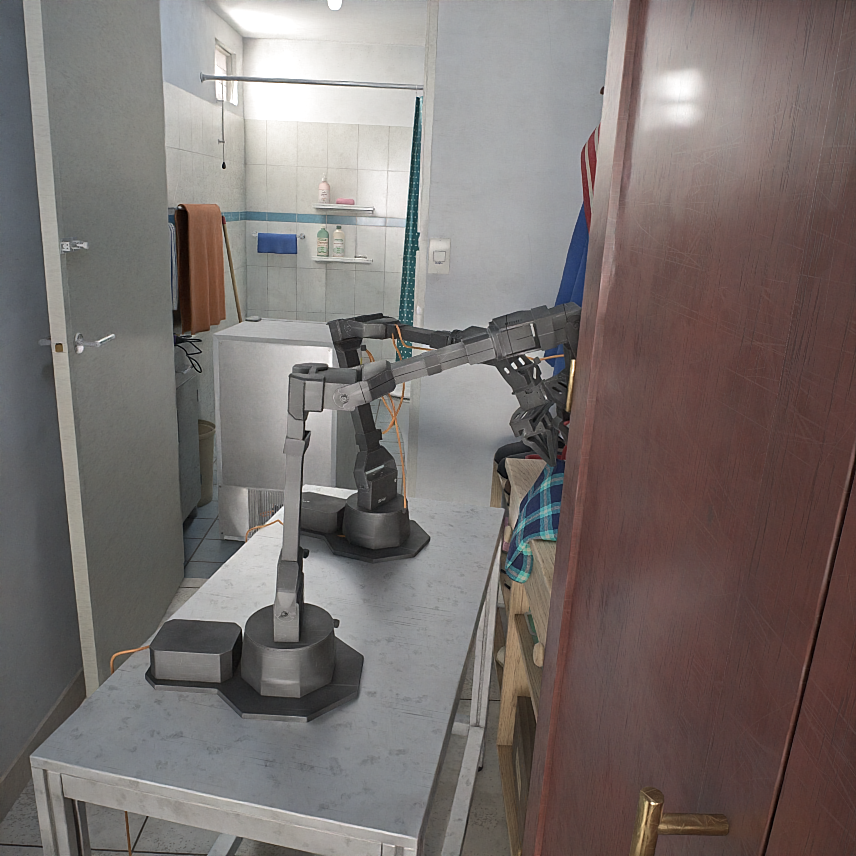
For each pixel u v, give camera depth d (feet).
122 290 6.485
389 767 2.946
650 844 1.081
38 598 5.874
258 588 4.251
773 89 1.103
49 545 6.025
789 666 0.936
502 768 5.629
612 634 1.839
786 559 0.958
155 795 2.824
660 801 1.064
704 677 1.265
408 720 3.223
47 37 4.842
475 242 7.871
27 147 5.394
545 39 7.313
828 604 0.856
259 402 9.299
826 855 0.830
